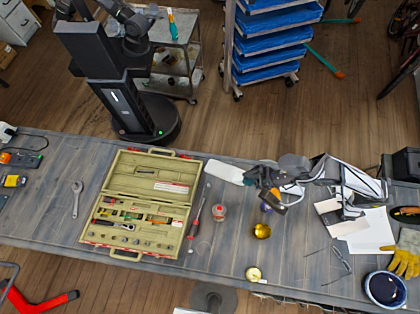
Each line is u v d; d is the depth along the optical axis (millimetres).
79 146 1341
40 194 1228
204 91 2597
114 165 1257
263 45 1906
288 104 2517
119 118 1823
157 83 2455
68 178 1263
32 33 2974
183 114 2475
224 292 1790
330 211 1155
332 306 1092
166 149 1329
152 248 1088
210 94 2580
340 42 2889
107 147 1337
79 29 1129
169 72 2070
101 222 1121
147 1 3238
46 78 2691
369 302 1023
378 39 2905
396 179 1345
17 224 1166
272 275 1066
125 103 1631
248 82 2262
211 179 1254
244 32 1744
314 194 1217
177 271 1075
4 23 2609
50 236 1142
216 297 1701
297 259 1092
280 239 1128
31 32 2959
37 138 1365
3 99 2574
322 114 2462
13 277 1551
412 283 1048
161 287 1823
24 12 2773
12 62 2796
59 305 1779
